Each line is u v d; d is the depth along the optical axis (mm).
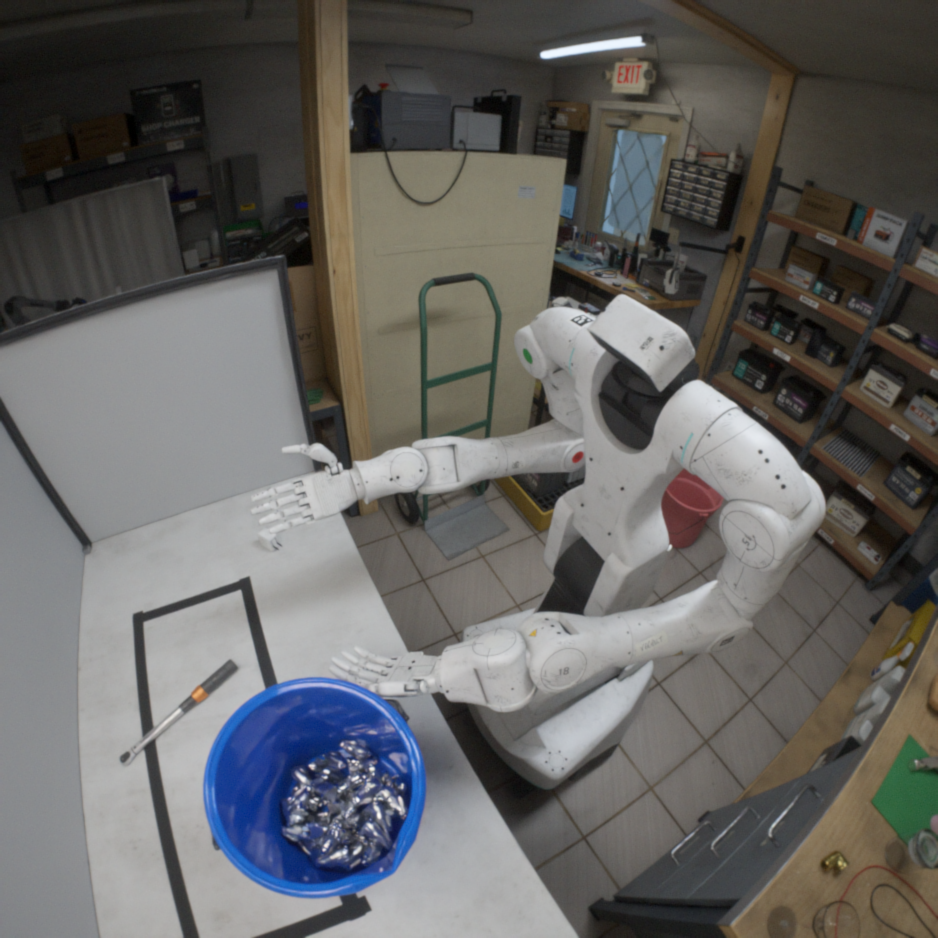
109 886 446
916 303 1637
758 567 448
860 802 519
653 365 462
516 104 1415
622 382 564
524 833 1199
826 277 2057
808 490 416
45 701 568
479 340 1982
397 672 607
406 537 2131
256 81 2318
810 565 2065
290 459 1169
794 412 2225
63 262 1988
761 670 1626
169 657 782
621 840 1169
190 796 591
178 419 932
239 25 1711
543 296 1990
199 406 943
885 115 1374
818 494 424
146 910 435
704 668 1649
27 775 439
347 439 1918
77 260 2042
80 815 511
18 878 321
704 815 1198
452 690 565
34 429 740
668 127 2580
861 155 1580
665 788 1294
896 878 410
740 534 458
